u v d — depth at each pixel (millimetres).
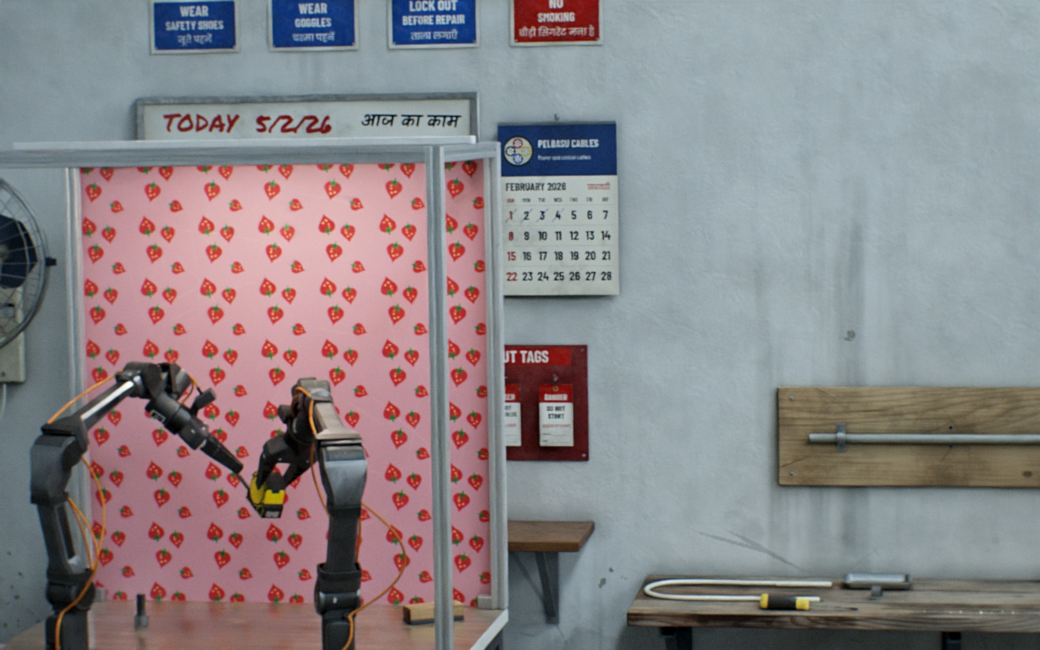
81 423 4685
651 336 5413
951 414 5306
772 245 5353
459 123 5426
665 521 5445
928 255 5301
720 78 5338
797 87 5313
